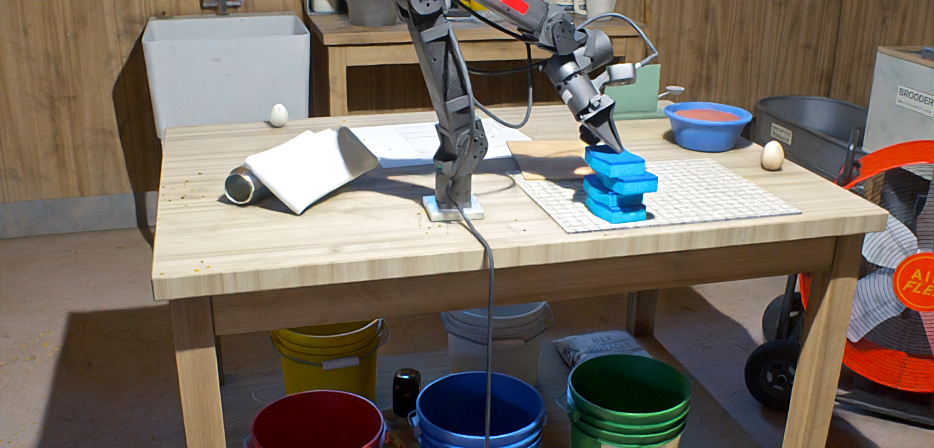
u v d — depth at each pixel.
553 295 1.562
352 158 1.703
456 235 1.505
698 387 2.331
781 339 2.609
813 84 4.479
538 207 1.635
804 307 2.551
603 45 1.591
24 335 2.950
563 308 3.207
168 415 2.538
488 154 1.929
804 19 4.337
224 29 3.549
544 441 2.102
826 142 3.756
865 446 2.440
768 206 1.646
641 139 2.062
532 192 1.694
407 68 3.926
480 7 3.751
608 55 1.602
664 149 1.991
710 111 2.032
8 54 3.484
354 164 1.693
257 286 1.380
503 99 4.089
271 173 1.584
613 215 1.541
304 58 3.206
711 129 1.929
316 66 3.740
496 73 1.645
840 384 2.744
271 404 1.781
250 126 2.117
